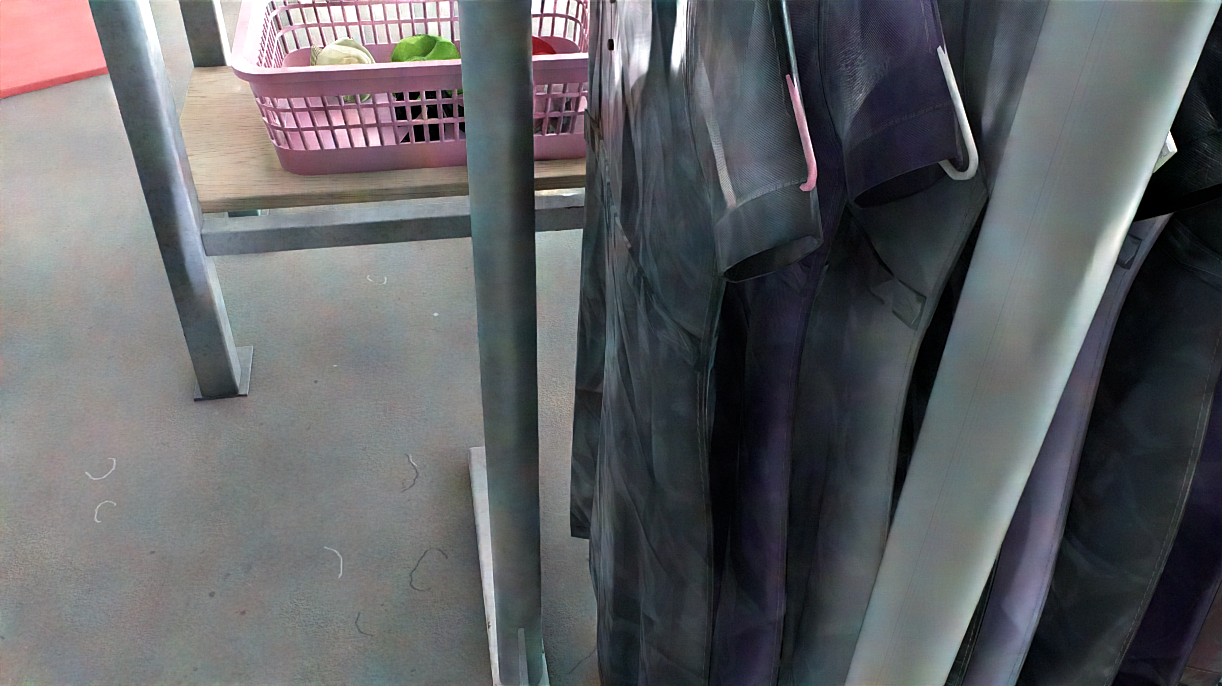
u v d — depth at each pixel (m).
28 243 1.220
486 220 0.517
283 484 0.951
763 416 0.511
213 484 0.948
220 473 0.959
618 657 0.674
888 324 0.485
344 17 1.100
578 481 0.811
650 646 0.607
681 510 0.526
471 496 0.946
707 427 0.595
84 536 0.899
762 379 0.503
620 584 0.637
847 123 0.377
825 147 0.412
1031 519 0.577
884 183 0.396
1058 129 0.273
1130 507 0.586
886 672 0.424
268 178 0.964
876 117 0.354
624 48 0.461
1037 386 0.322
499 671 0.771
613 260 0.539
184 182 0.883
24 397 1.026
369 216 0.949
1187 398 0.537
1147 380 0.550
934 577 0.382
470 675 0.809
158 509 0.924
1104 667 0.645
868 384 0.508
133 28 0.796
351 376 1.063
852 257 0.504
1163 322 0.530
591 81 0.582
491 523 0.667
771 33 0.326
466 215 0.956
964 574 0.378
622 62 0.468
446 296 1.167
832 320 0.542
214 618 0.841
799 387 0.593
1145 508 0.581
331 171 0.970
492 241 0.523
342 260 1.213
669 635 0.581
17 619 0.835
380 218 0.947
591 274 0.665
